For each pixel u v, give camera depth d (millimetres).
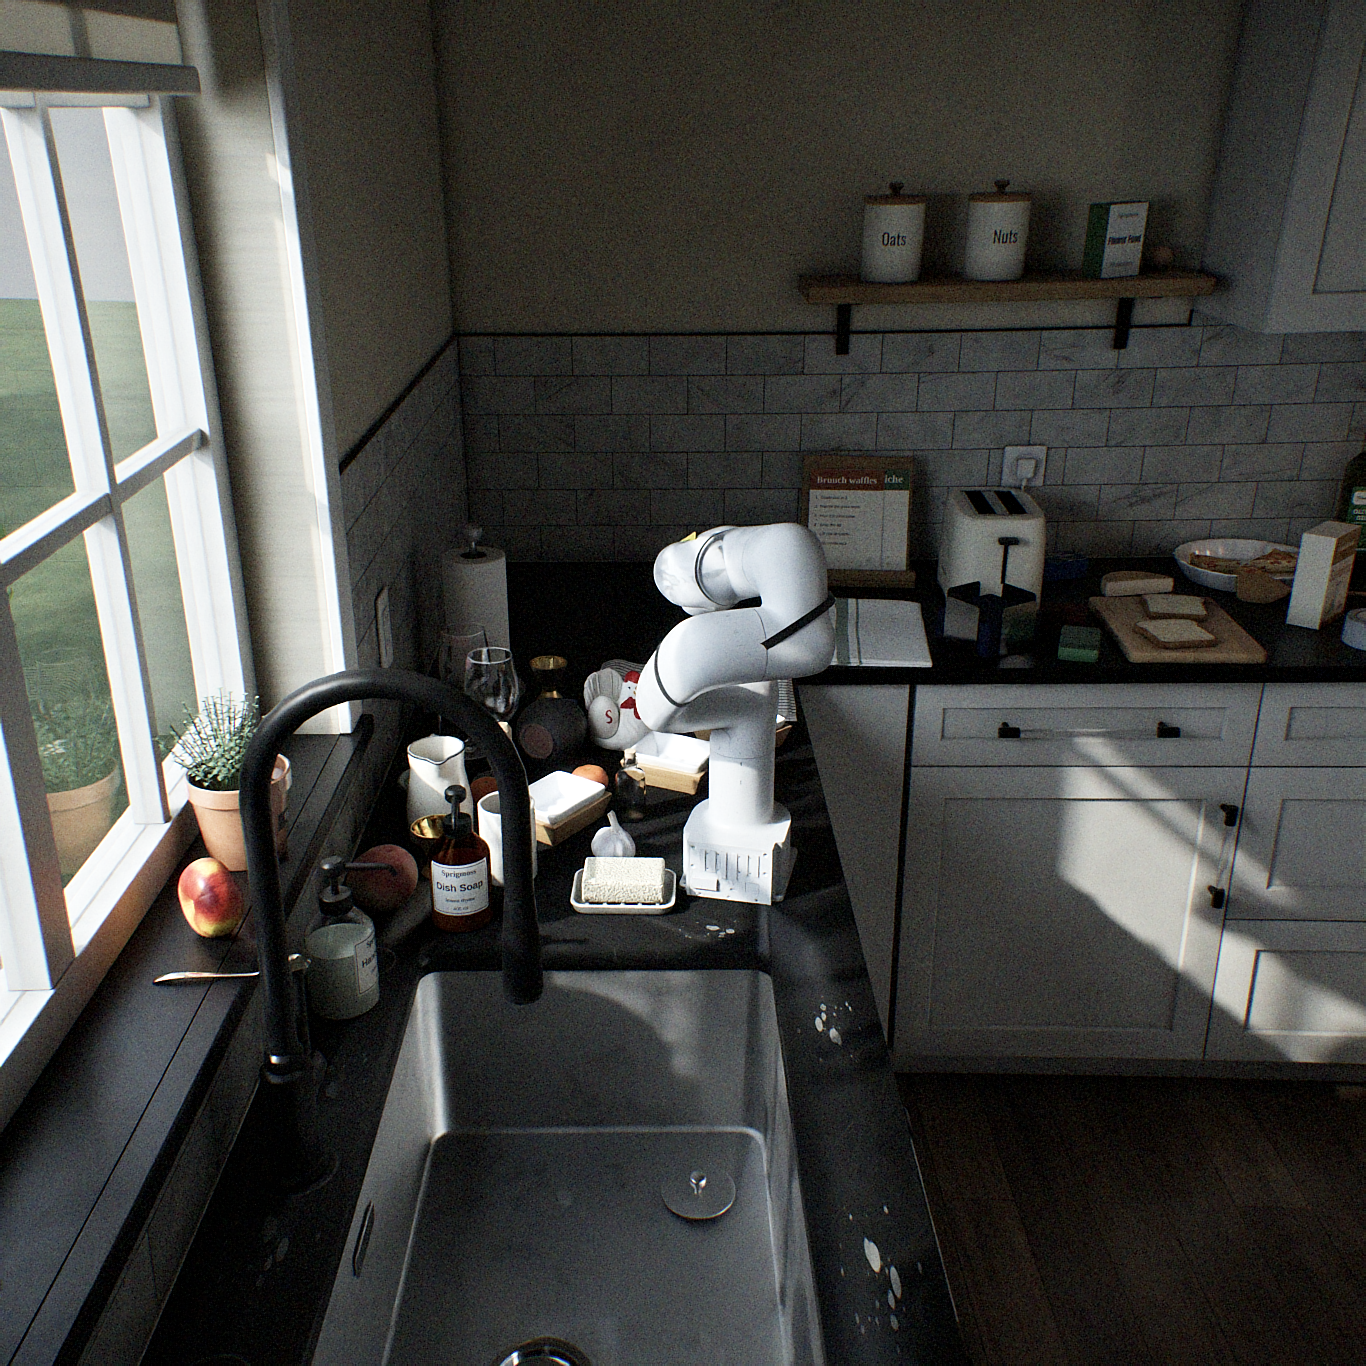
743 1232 1569
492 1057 1684
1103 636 2565
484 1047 1679
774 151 2707
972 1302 2344
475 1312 1479
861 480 2865
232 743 1405
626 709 2106
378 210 2091
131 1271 1100
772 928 1662
